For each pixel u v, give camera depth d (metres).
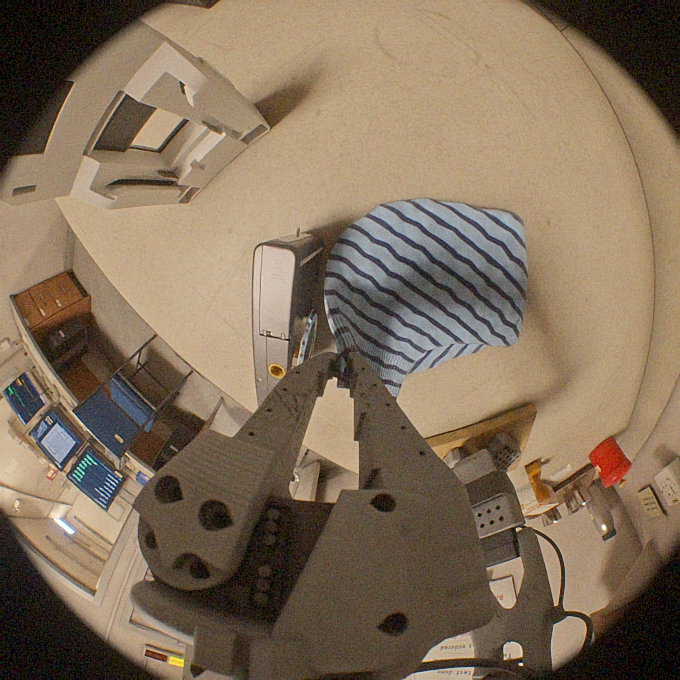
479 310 0.128
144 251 0.130
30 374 0.567
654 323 0.115
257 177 0.108
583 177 0.078
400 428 0.060
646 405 0.164
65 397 0.736
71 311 0.934
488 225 0.102
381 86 0.074
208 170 0.094
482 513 0.122
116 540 0.677
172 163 0.073
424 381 0.180
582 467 0.322
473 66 0.055
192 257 0.135
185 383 1.501
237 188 0.111
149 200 0.077
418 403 0.194
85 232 0.112
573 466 0.306
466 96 0.070
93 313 1.214
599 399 0.191
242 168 0.104
